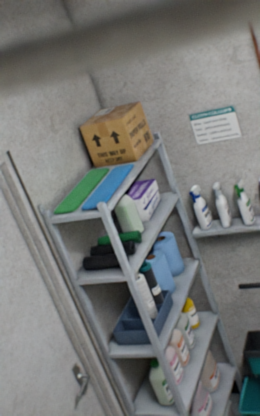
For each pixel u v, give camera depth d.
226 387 3.173
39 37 0.319
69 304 2.411
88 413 2.538
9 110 2.206
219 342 3.380
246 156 2.765
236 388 3.505
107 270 2.392
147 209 2.691
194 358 2.891
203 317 3.169
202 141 2.798
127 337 2.536
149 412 2.656
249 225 2.806
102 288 2.644
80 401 2.496
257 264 3.036
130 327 2.638
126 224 2.582
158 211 2.753
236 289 3.157
